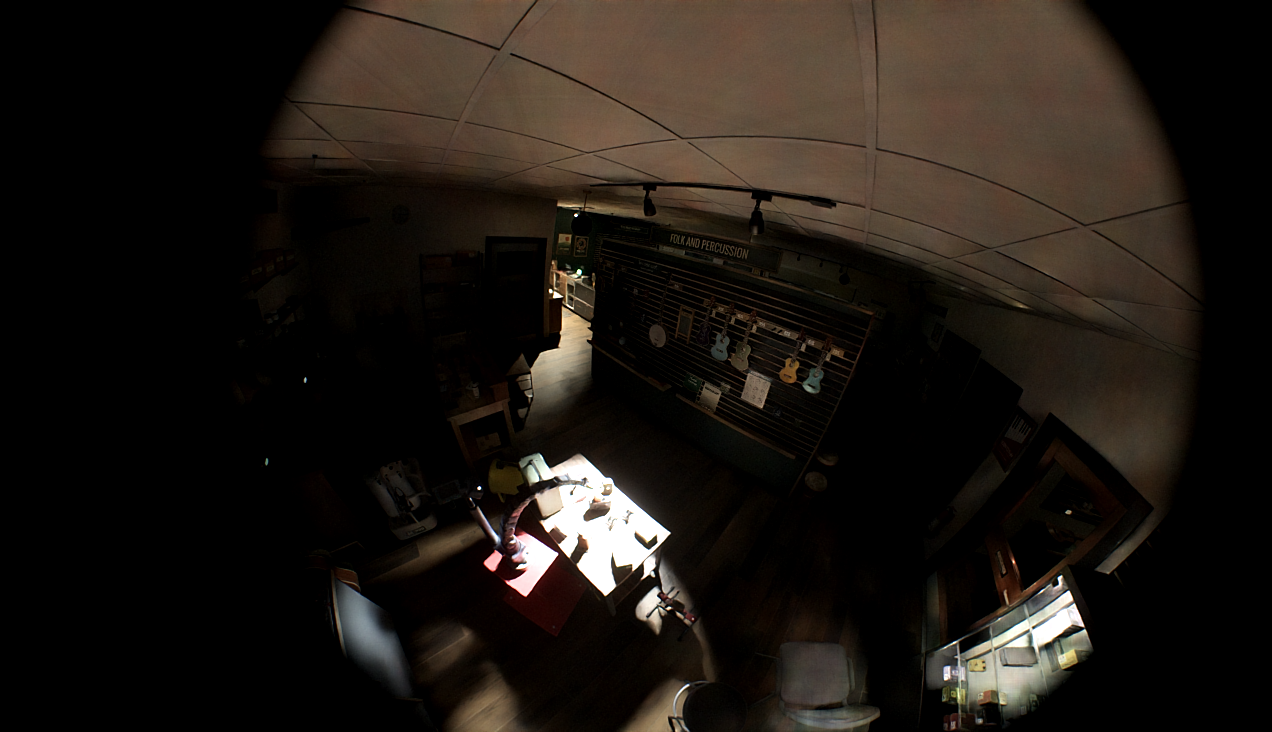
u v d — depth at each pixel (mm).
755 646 1126
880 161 559
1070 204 231
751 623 1313
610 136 812
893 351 7110
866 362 7296
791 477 2612
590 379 4148
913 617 1193
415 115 386
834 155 631
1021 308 1597
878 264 3493
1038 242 459
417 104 335
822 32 214
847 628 1224
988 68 136
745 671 932
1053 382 1118
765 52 291
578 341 5314
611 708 553
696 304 2863
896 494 2823
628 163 1208
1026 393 1436
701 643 1122
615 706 572
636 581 1406
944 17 110
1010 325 1989
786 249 7778
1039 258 545
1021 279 881
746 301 2551
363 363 1843
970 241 812
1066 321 1039
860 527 2317
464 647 522
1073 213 243
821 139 560
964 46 130
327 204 970
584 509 1424
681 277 2926
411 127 459
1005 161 278
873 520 2409
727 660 1010
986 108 200
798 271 8331
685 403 3221
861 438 4074
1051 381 1145
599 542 1237
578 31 249
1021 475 1126
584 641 940
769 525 2310
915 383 4592
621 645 993
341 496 550
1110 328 541
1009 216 449
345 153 430
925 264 1892
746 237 6729
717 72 374
